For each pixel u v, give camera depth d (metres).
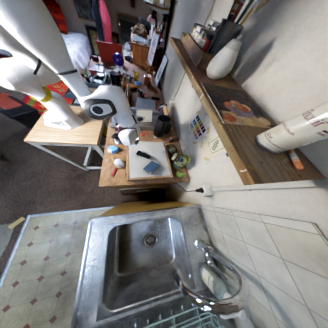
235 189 0.400
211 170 0.540
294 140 0.176
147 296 0.405
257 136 0.228
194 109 0.686
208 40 0.360
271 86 0.300
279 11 0.282
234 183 0.416
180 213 0.570
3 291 0.816
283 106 0.277
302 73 0.245
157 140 0.869
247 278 0.364
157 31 1.273
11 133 1.428
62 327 0.793
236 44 0.278
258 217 0.329
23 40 0.232
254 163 0.190
